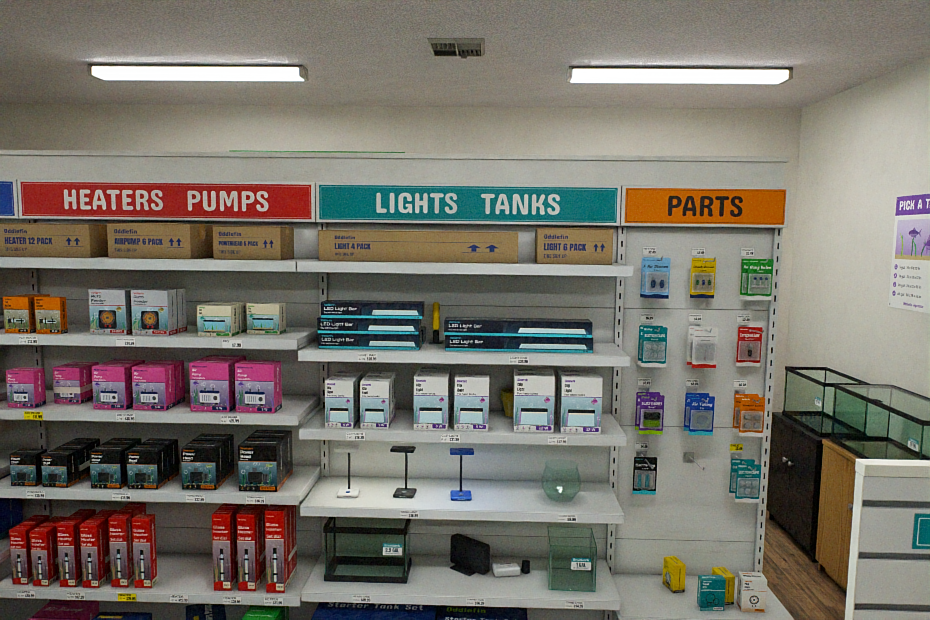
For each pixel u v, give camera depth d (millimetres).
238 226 2466
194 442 2574
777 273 2655
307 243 2715
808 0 2768
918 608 1007
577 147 5079
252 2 2875
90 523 2558
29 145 5206
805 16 2964
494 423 2568
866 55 3567
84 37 3418
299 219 2651
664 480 2771
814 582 3712
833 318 4495
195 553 2857
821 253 4670
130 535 2583
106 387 2490
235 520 2589
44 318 2468
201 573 2689
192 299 2754
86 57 3806
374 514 2478
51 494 2510
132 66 3940
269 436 2611
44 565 2564
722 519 2780
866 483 976
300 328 2709
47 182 2667
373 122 5107
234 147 5159
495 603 2499
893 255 3829
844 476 3549
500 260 2447
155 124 5159
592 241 2416
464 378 2446
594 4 2847
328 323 2469
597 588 2571
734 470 2680
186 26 3217
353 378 2509
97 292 2455
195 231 2500
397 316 2466
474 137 5095
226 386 2473
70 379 2568
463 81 4274
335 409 2469
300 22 3135
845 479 3539
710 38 3303
